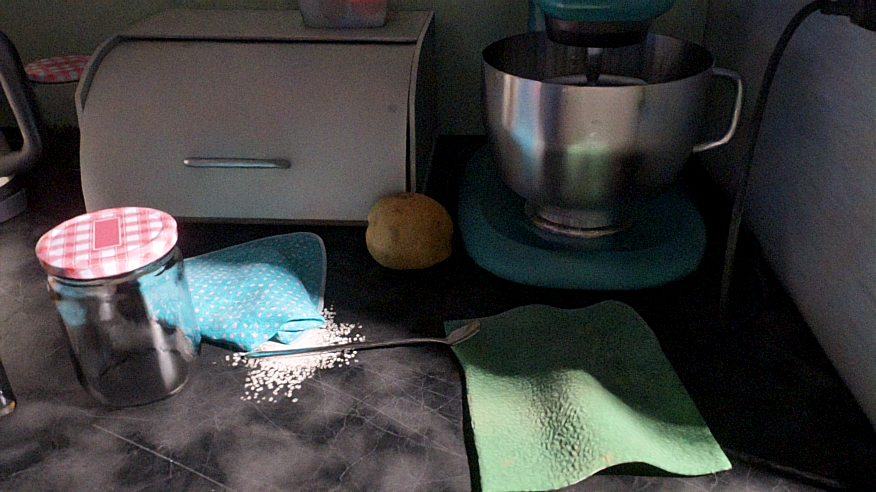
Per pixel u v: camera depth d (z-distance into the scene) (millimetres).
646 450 454
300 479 459
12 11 967
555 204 623
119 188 738
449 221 673
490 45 670
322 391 532
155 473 466
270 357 564
